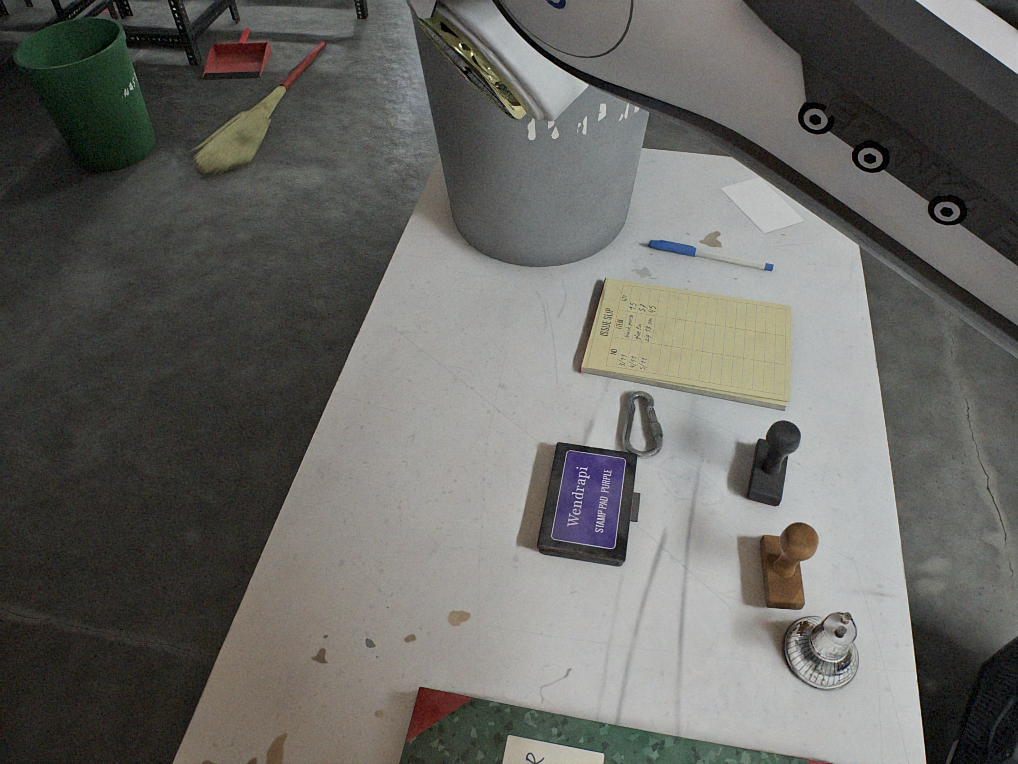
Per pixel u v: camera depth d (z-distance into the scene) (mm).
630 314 834
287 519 692
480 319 849
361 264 2287
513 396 777
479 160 794
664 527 677
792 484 701
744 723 567
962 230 170
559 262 894
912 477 1758
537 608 632
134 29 3092
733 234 931
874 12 148
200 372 2027
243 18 3401
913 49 147
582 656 605
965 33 150
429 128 2755
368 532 682
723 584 640
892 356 1999
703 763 532
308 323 2134
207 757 561
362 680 597
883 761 545
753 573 646
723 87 177
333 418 765
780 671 592
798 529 587
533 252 879
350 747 564
